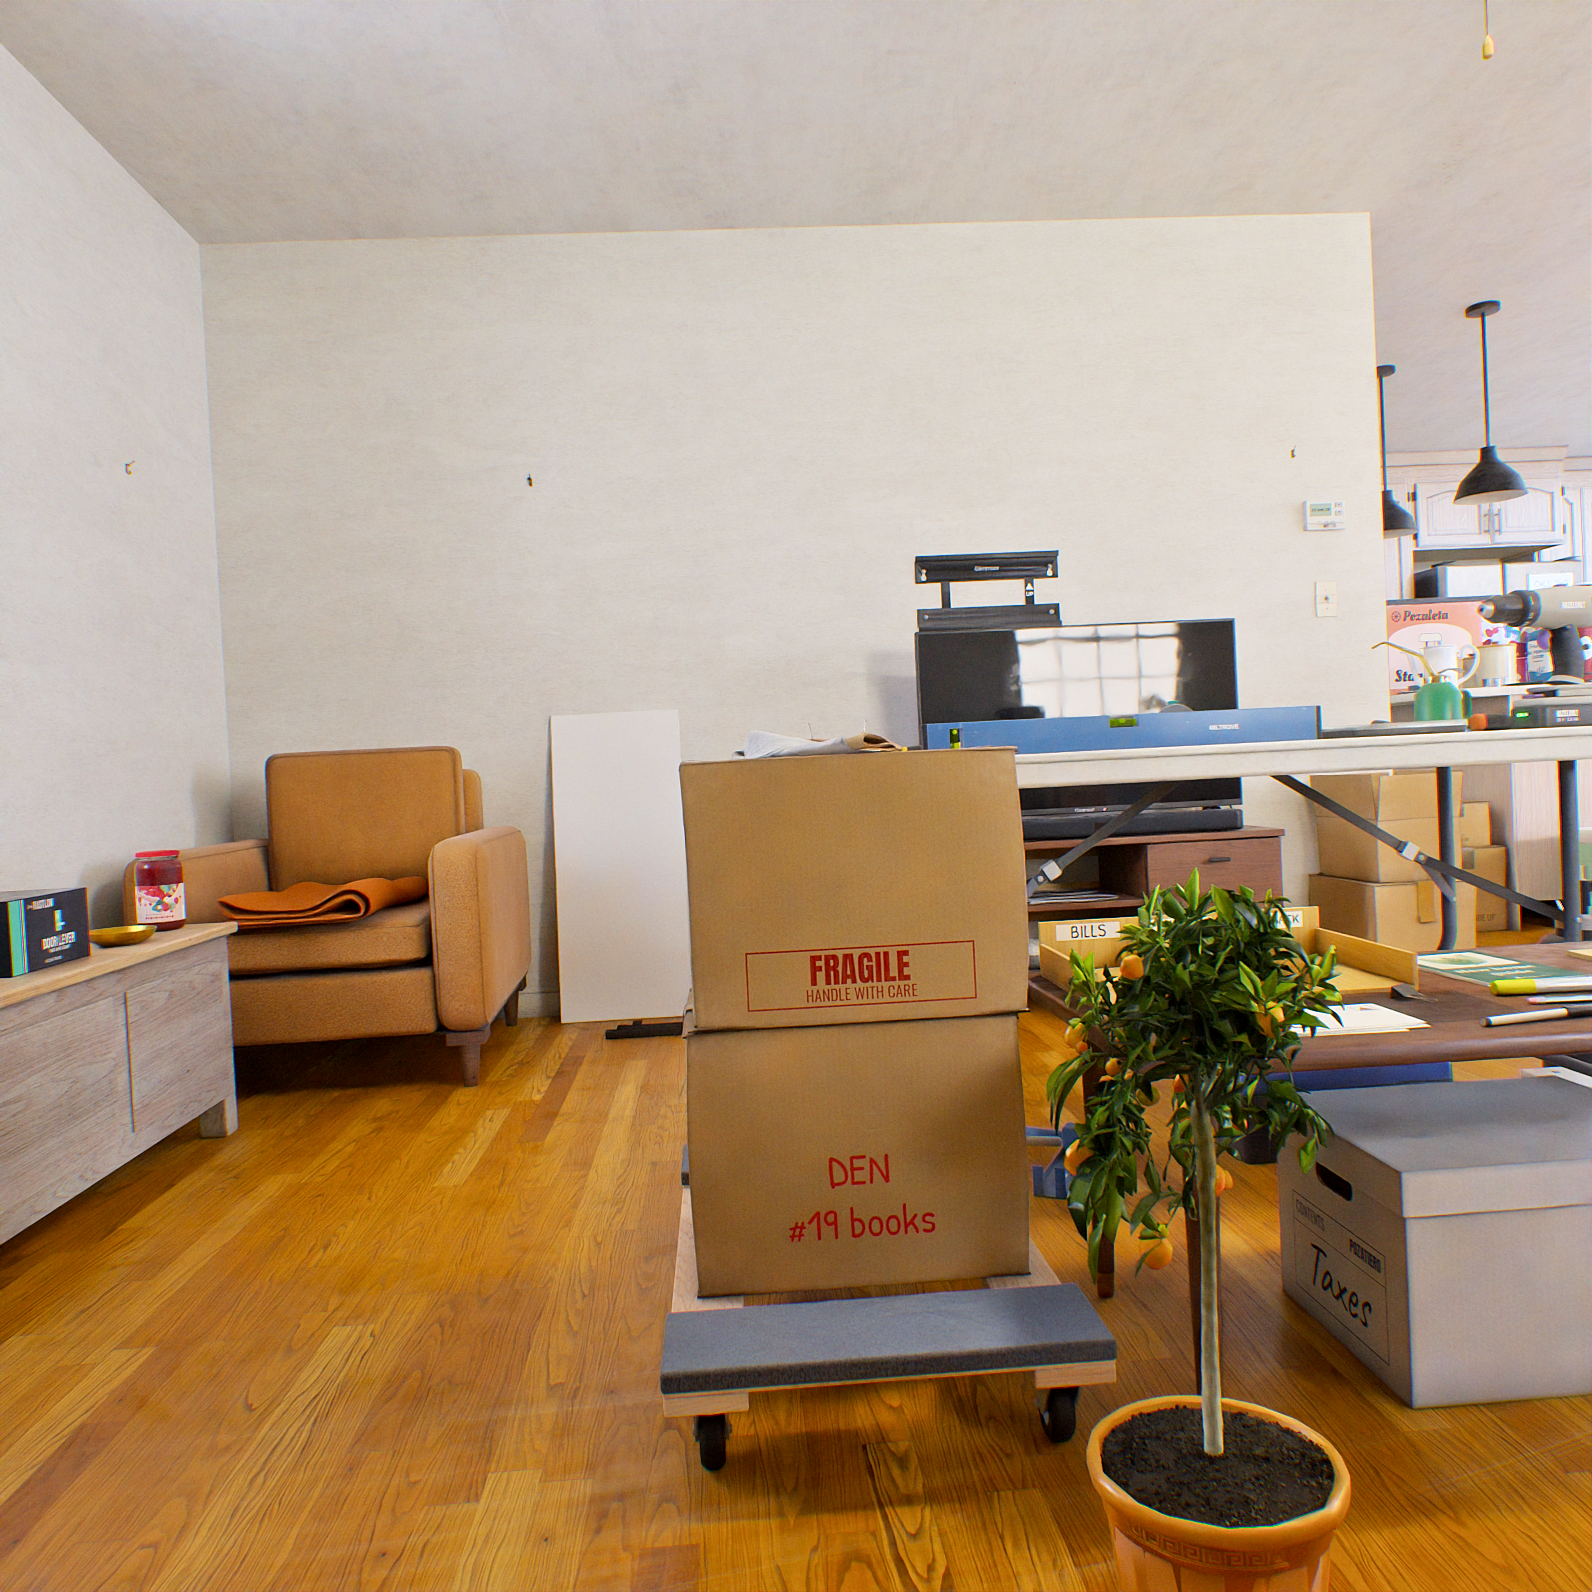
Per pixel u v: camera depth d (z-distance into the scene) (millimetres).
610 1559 1150
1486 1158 1352
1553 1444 1257
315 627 3792
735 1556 1145
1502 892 2056
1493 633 6975
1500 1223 1336
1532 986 1416
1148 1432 1015
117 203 3233
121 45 2746
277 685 3789
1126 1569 950
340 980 2923
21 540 2703
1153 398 3917
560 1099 2830
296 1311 1738
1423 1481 1206
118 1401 1501
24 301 2762
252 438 3771
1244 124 3347
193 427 3646
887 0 2726
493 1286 1792
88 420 3024
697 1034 1442
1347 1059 1224
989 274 3882
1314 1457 964
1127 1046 925
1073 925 1703
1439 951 1739
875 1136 1455
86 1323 1732
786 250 3847
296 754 3489
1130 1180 920
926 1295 1367
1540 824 4544
